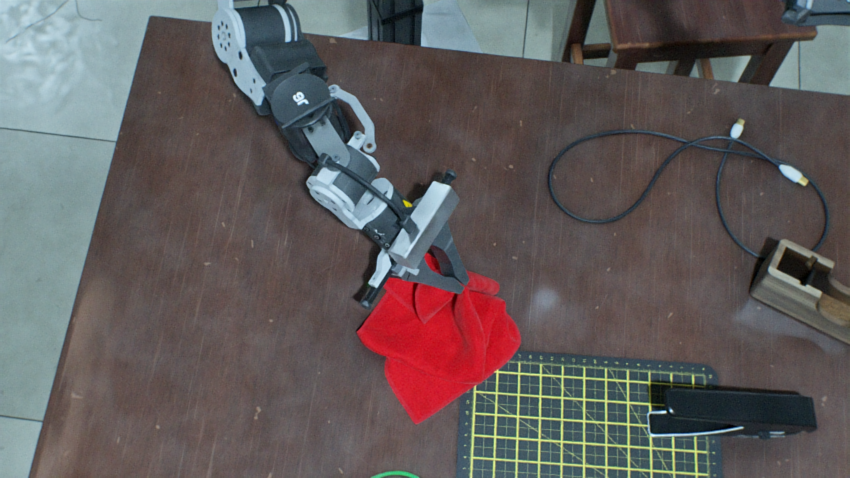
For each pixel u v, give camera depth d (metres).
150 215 1.363
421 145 1.401
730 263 1.336
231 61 1.198
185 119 1.417
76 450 1.248
